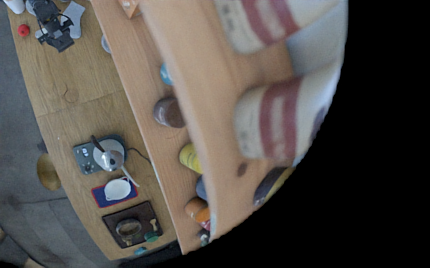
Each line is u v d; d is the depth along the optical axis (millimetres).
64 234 1144
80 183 764
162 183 417
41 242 1055
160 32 245
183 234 295
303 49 188
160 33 245
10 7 1025
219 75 220
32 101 929
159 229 586
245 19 197
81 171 772
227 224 100
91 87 959
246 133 165
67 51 1027
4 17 2070
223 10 240
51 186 1270
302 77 104
